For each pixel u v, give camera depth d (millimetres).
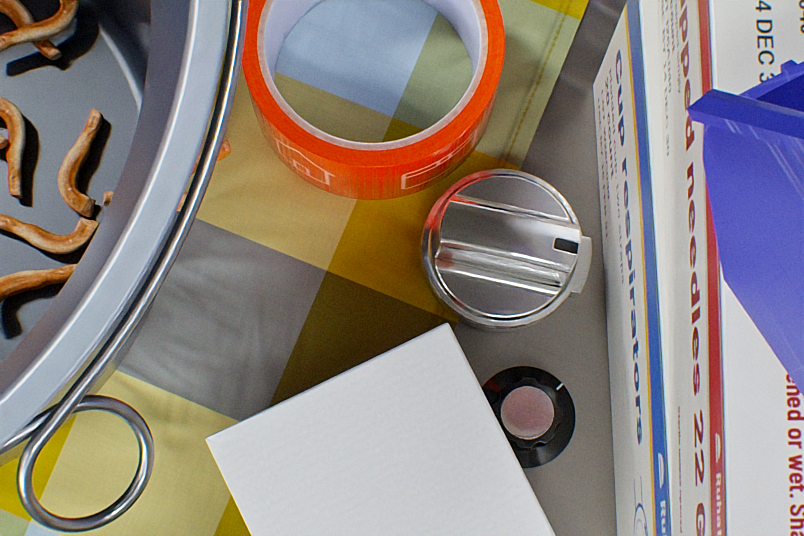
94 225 623
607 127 610
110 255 398
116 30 642
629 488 578
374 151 587
